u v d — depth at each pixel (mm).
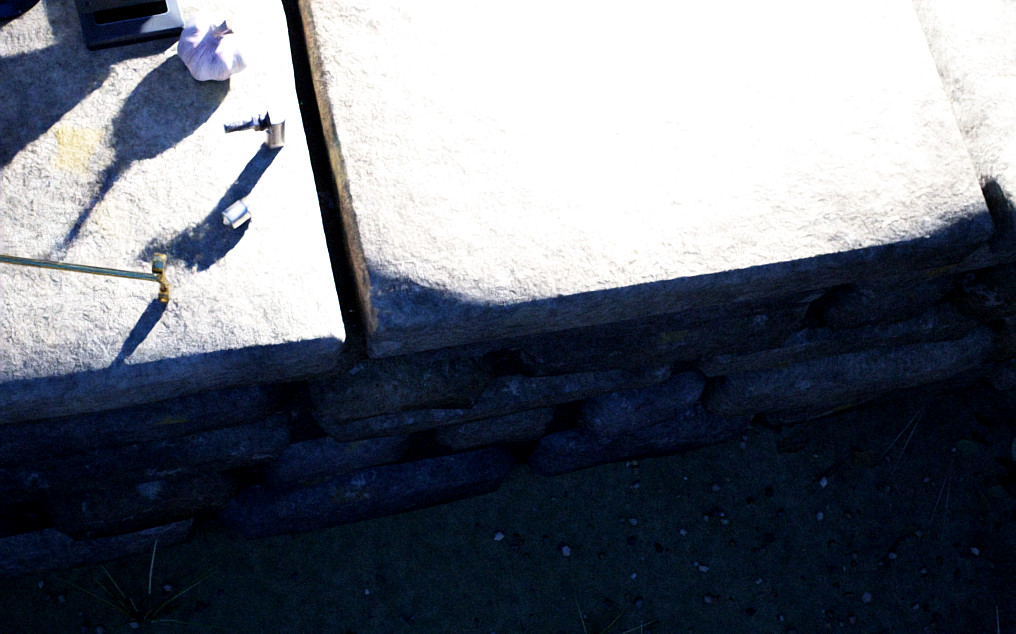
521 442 1692
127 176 1081
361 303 1103
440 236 1102
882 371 1611
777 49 1214
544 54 1177
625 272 1114
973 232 1178
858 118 1200
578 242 1117
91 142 1087
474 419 1451
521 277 1099
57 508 1430
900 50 1233
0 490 1309
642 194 1142
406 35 1164
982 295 1443
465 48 1167
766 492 1825
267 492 1602
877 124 1201
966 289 1460
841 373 1598
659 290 1120
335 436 1416
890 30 1239
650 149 1158
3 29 1111
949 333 1570
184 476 1397
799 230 1151
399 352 1119
